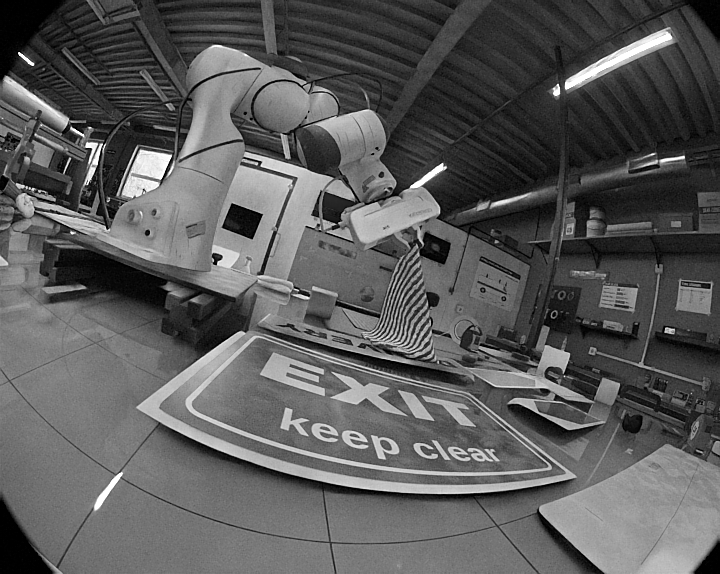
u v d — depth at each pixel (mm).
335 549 76
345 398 209
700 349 962
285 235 2883
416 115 3539
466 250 3406
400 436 172
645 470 130
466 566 72
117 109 3774
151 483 66
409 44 2114
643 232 1583
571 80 1382
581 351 2416
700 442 133
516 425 286
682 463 118
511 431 234
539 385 502
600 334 2220
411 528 99
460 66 2232
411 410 229
